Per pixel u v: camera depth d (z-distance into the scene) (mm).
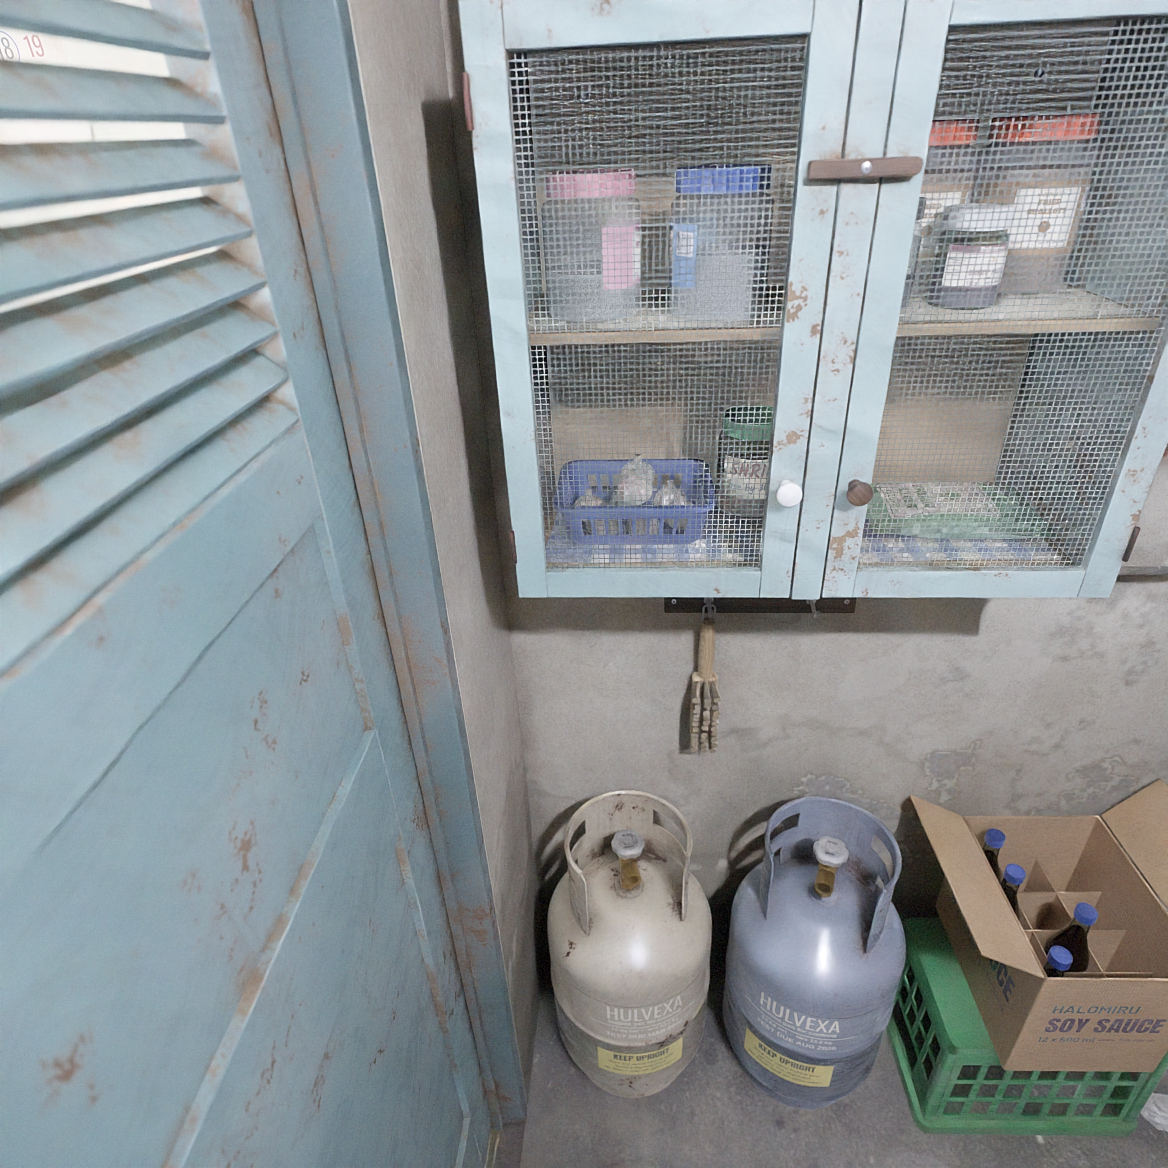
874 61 594
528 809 1486
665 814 1341
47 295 1031
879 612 1208
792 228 665
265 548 576
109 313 427
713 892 1592
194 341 512
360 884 769
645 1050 1333
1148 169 743
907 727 1327
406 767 918
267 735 602
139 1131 449
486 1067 1319
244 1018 551
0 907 352
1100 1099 1351
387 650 850
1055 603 1179
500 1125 1428
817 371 726
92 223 428
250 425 583
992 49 818
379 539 779
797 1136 1409
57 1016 386
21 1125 364
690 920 1310
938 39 586
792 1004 1242
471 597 994
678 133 877
